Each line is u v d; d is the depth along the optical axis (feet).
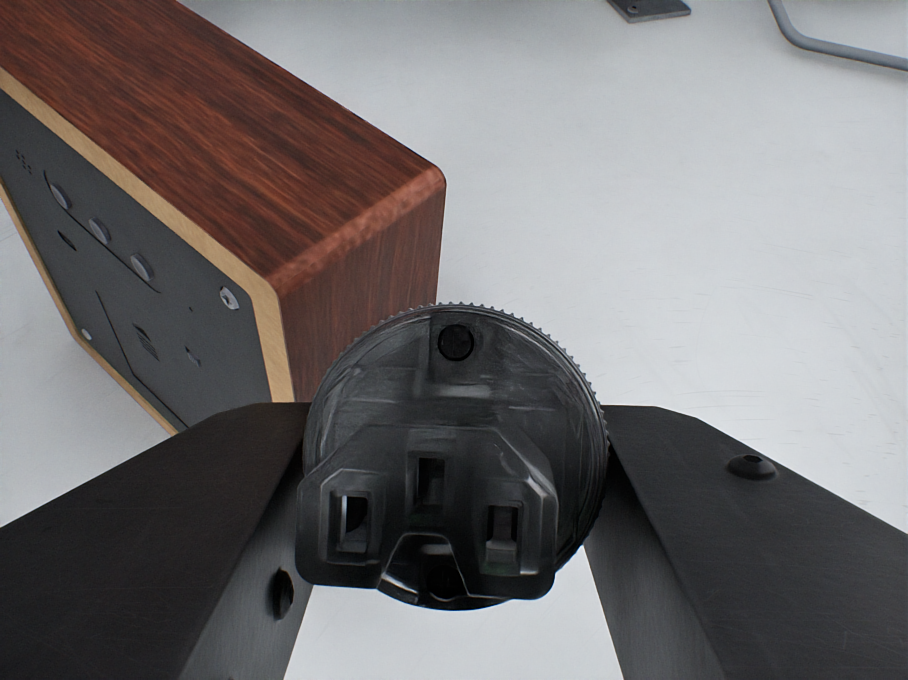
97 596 0.221
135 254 0.591
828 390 1.048
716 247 1.205
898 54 1.642
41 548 0.246
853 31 1.685
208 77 0.547
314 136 0.516
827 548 0.251
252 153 0.500
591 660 0.799
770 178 1.327
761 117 1.440
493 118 1.360
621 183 1.281
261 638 0.269
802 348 1.091
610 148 1.337
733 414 1.010
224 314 0.529
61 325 1.003
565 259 1.159
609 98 1.431
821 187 1.325
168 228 0.505
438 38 1.507
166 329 0.657
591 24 1.593
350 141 0.516
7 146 0.666
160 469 0.307
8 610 0.213
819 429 1.007
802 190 1.315
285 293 0.440
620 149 1.338
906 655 0.198
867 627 0.210
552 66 1.481
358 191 0.486
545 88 1.433
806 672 0.191
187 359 0.668
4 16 0.575
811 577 0.234
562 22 1.588
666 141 1.365
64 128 0.520
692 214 1.249
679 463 0.317
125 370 0.890
